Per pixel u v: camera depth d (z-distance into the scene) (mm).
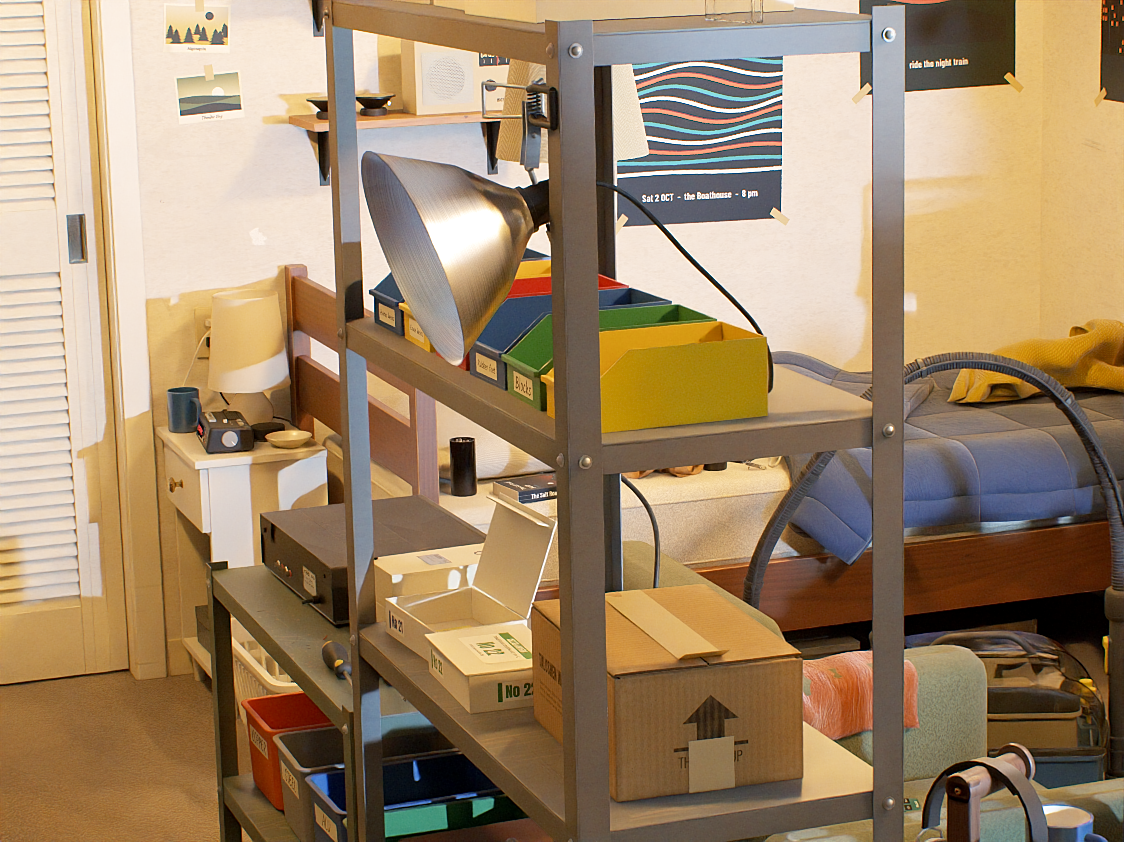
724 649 2722
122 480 6040
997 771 2894
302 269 6014
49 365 5985
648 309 2804
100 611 6123
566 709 2580
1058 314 6661
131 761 5556
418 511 4064
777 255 6469
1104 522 5767
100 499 6075
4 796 5365
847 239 6525
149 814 5242
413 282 2581
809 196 6469
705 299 6425
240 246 6012
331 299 5722
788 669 2700
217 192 5971
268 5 5934
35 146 5893
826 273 6522
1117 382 6078
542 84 2492
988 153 6614
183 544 6047
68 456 6040
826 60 6419
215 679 4113
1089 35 6404
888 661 2668
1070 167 6542
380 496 5637
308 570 3870
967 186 6611
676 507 5444
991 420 5902
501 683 2968
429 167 2445
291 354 6055
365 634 3278
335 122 3166
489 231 2432
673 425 2593
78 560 6085
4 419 5979
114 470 6074
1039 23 6596
